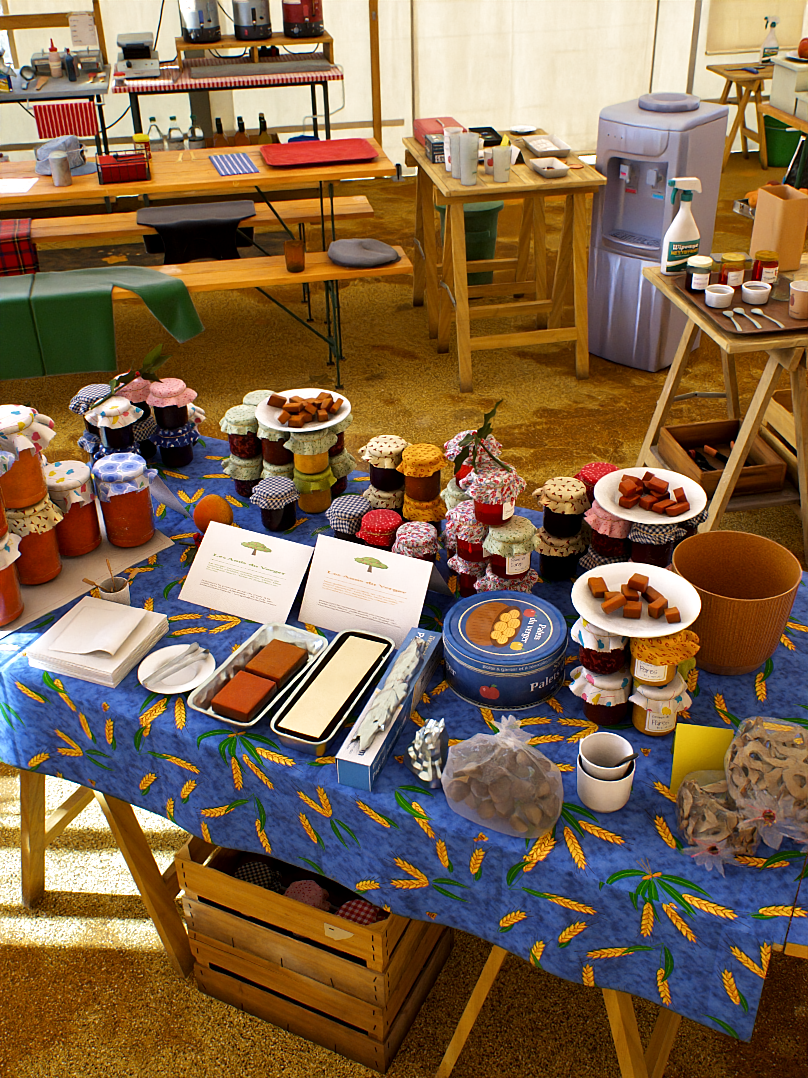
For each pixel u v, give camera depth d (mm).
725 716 1680
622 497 1844
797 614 1887
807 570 3332
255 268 4252
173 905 2172
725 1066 2029
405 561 1836
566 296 5239
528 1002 2146
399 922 1898
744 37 6964
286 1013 2075
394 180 6928
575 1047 2066
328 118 6012
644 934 1449
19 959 2250
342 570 1876
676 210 4152
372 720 1600
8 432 1829
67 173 4137
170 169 4319
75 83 5814
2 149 6519
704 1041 2071
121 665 1771
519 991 2166
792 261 3255
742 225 6066
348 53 6600
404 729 1671
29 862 2255
